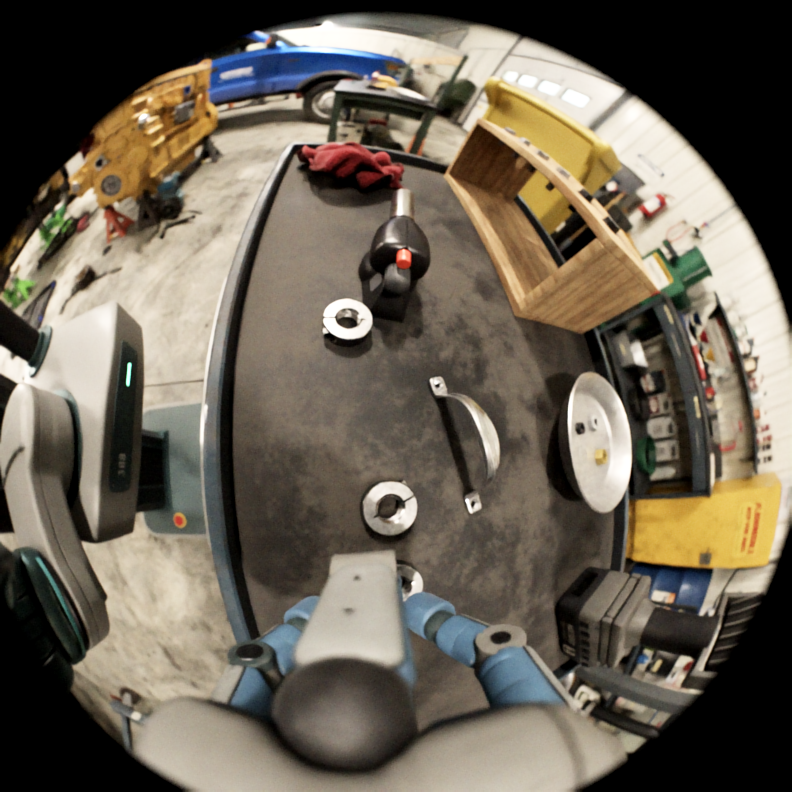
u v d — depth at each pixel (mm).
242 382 162
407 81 1996
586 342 281
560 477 219
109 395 164
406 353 198
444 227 249
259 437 159
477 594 176
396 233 149
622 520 227
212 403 137
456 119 2771
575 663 174
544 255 284
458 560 178
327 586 56
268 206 189
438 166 281
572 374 254
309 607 112
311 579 150
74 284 663
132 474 202
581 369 263
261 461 157
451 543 179
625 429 221
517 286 240
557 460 222
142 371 232
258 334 171
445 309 218
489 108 548
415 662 152
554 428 228
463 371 209
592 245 126
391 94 559
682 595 605
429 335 207
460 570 176
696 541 696
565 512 215
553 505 211
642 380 1484
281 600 141
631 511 1426
